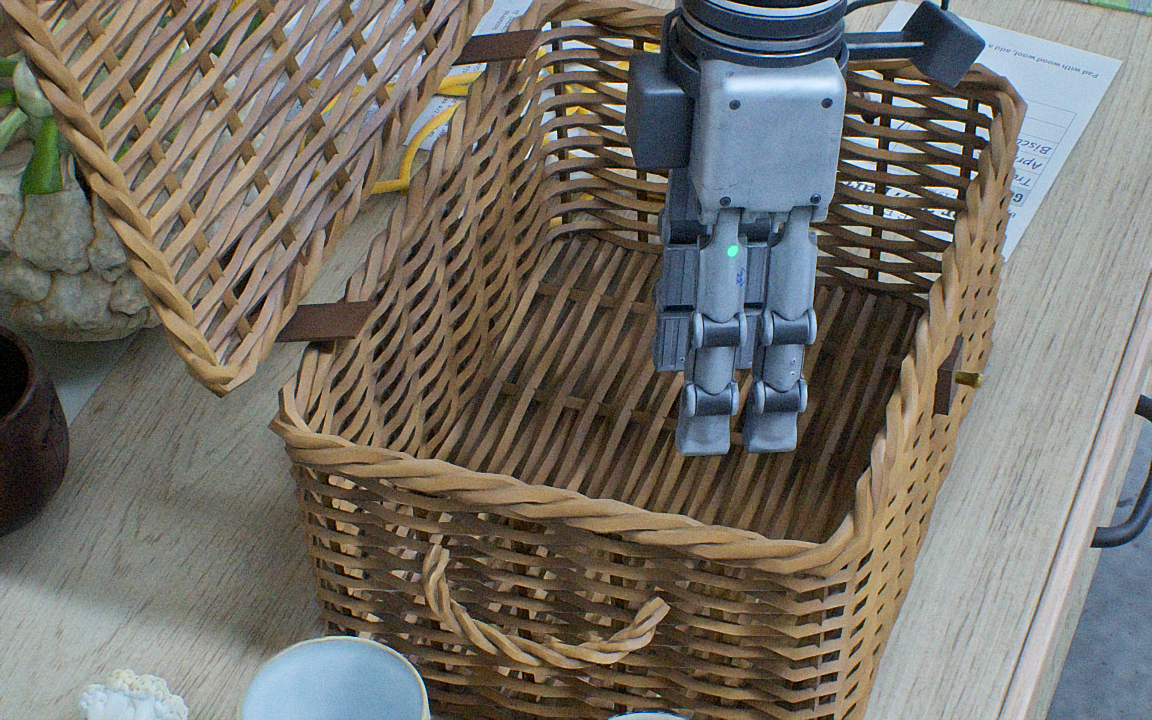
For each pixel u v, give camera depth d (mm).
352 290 1182
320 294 1437
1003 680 1220
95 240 1313
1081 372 1374
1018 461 1327
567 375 1364
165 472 1338
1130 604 2454
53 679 1236
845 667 1129
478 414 1346
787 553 1059
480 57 1301
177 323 1084
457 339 1324
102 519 1314
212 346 1108
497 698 1188
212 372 1102
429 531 1118
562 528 1095
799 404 1054
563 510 1081
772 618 1090
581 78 1377
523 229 1387
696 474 1317
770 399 1050
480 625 1104
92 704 1180
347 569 1228
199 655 1245
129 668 1240
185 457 1345
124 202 1050
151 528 1308
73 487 1331
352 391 1200
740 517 1286
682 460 1321
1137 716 2353
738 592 1258
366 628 1183
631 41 1602
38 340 1414
